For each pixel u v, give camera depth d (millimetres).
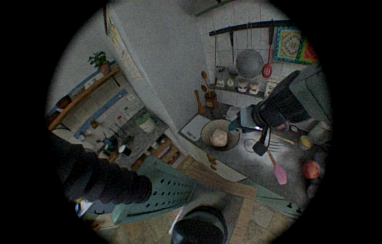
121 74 741
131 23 214
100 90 637
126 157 662
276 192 233
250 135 484
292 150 310
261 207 611
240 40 363
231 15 276
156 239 602
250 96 537
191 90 663
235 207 201
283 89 84
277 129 400
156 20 272
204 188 281
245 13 229
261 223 487
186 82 596
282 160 309
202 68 655
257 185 412
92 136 689
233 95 643
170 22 320
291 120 94
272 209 537
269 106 128
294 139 338
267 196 419
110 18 174
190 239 78
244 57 428
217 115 696
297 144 308
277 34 211
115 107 824
